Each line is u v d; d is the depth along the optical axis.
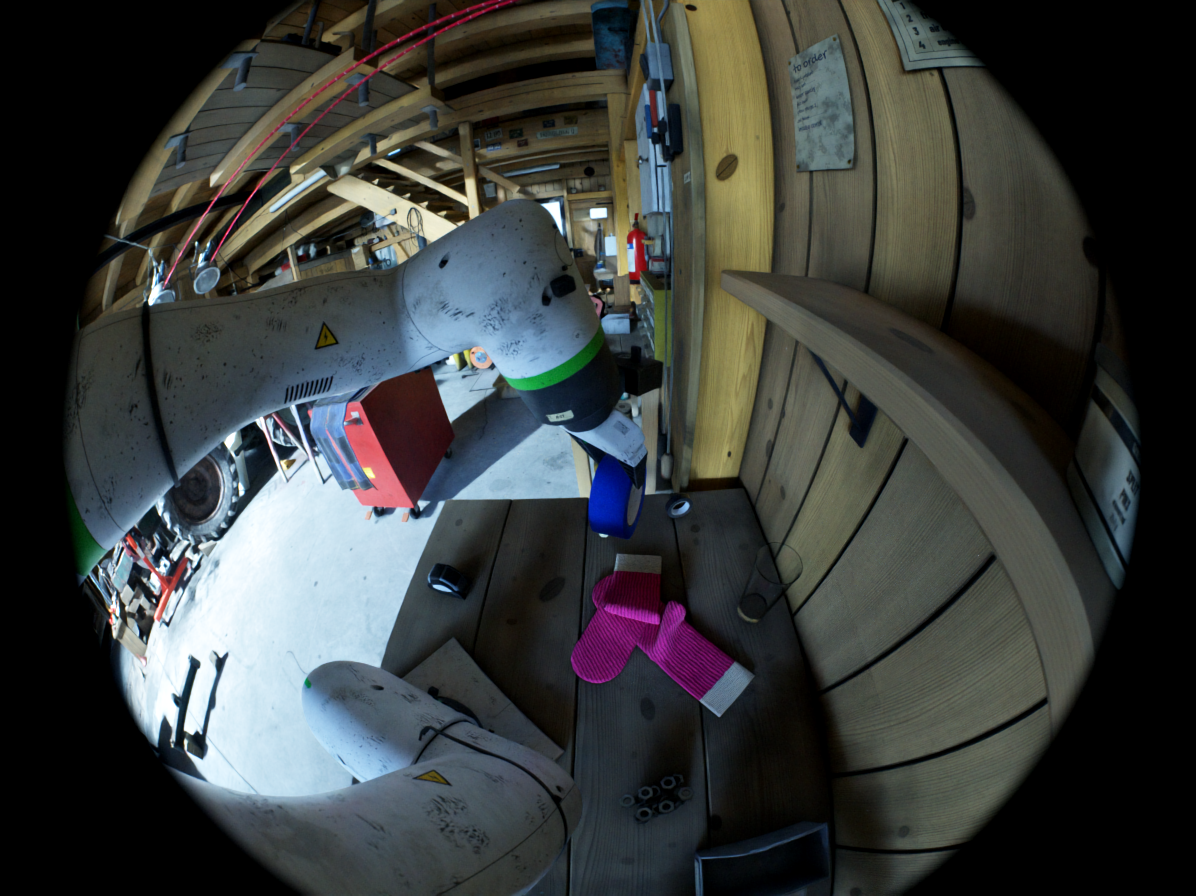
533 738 0.346
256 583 1.351
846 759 0.220
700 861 0.160
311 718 0.160
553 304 0.225
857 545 0.325
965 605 0.140
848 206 0.256
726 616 0.497
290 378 0.148
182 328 0.063
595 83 1.811
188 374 0.071
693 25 0.212
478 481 2.136
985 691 0.077
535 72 2.894
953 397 0.087
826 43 0.110
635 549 0.633
